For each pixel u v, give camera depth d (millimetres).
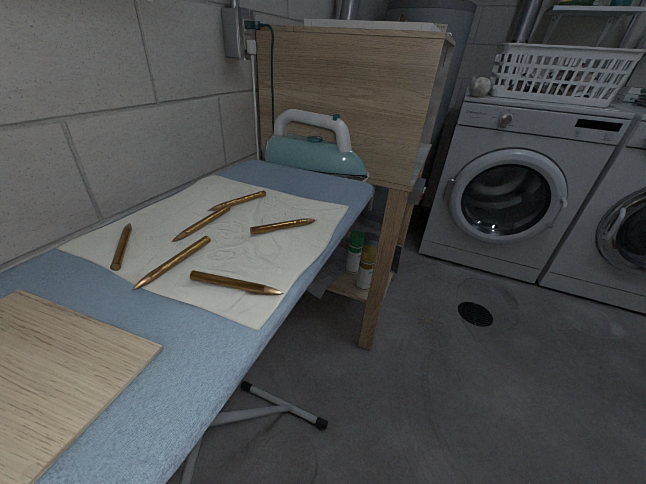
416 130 830
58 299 347
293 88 912
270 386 1186
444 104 1860
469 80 2100
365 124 878
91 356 282
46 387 255
